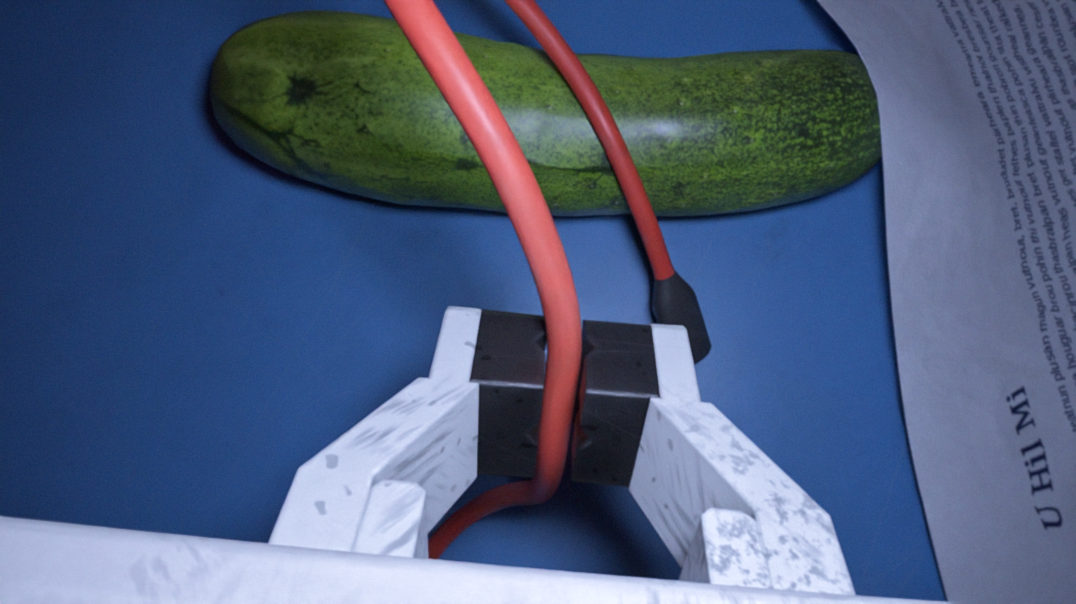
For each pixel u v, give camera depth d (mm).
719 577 66
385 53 158
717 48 202
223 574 56
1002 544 171
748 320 189
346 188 176
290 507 70
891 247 165
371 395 192
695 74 161
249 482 191
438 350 92
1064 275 182
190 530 190
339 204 202
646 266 193
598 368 91
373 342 195
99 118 212
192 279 201
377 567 58
